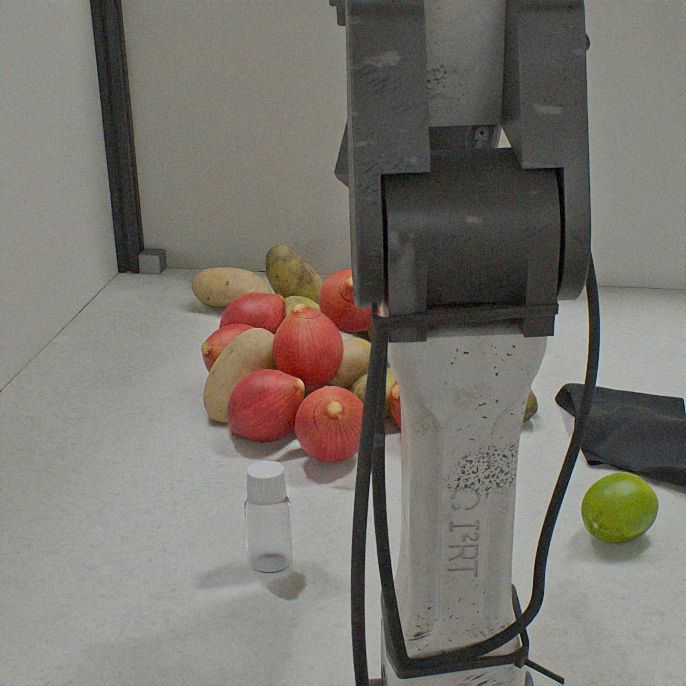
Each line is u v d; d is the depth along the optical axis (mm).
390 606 541
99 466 1175
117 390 1327
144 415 1271
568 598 964
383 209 489
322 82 1536
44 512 1101
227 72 1553
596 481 1127
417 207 470
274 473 978
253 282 1500
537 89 468
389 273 475
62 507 1108
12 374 1361
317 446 1131
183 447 1206
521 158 470
